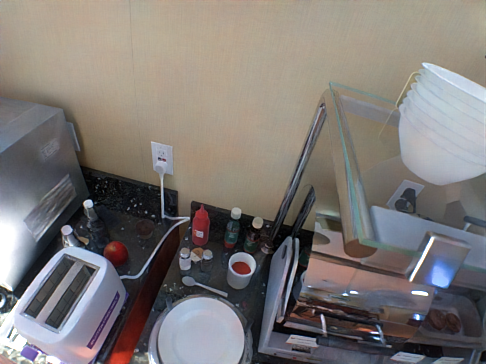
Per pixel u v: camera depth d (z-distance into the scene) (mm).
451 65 485
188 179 865
